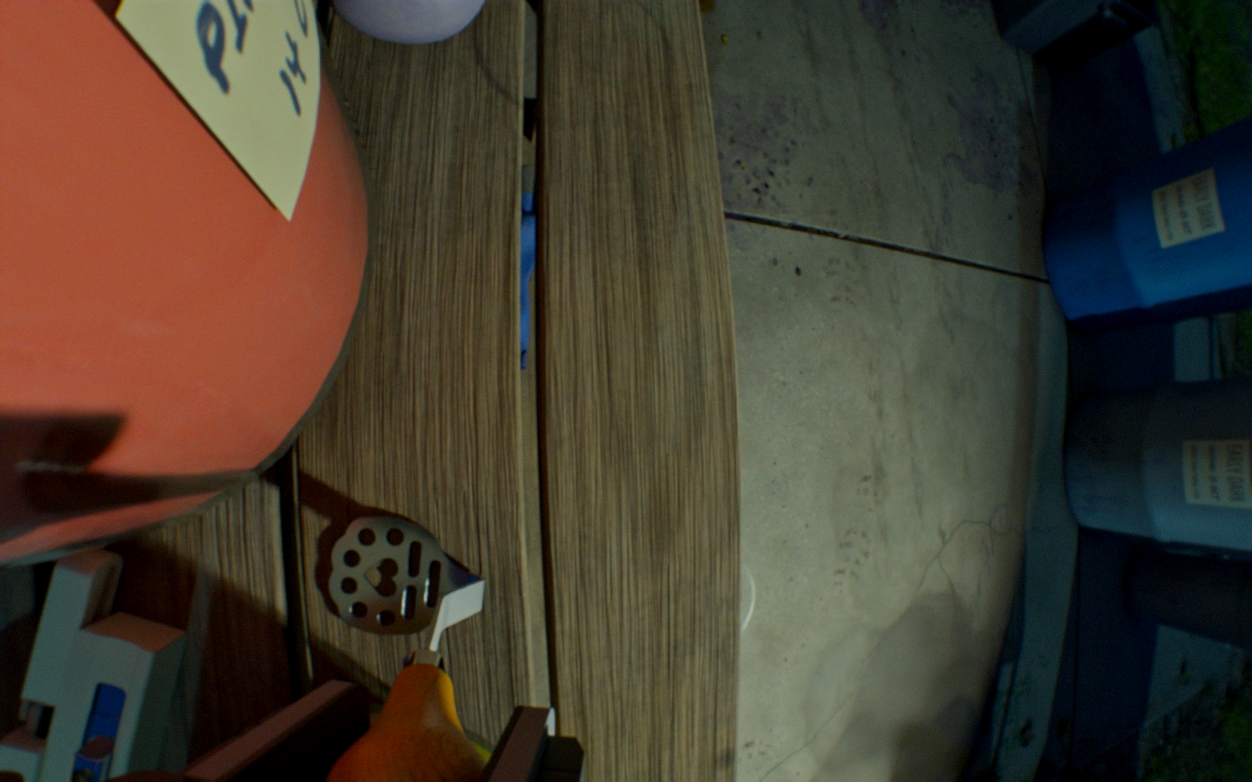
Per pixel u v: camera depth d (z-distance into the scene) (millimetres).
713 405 233
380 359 194
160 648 150
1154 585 1220
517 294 212
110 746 139
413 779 58
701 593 227
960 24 1221
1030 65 1318
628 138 230
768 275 945
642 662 218
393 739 64
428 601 194
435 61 205
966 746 1055
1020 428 1158
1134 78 1557
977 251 1147
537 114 229
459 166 207
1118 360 1345
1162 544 1027
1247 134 793
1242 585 1027
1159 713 1356
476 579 197
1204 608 1091
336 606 184
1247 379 884
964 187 1153
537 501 636
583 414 217
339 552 184
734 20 974
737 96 959
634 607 218
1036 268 1227
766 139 970
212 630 170
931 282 1083
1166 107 1630
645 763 216
